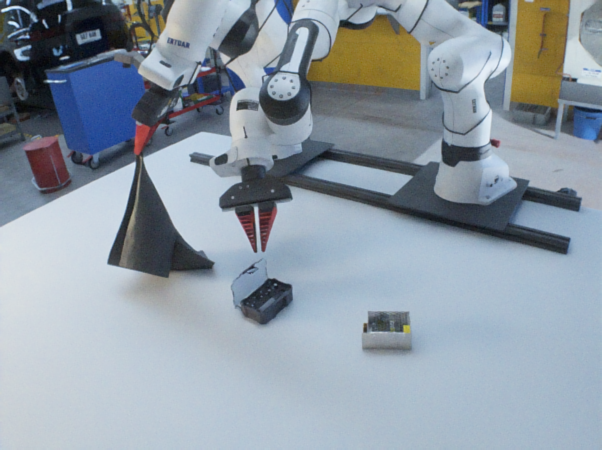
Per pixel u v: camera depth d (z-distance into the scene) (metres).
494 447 0.566
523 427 0.585
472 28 0.961
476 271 0.906
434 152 3.594
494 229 0.974
